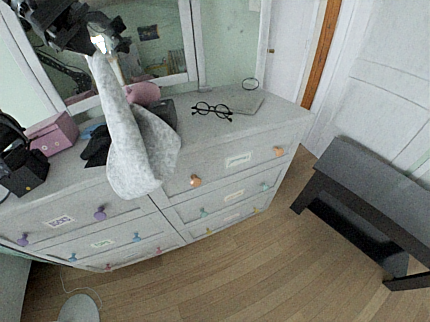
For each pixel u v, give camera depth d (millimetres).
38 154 264
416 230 362
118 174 265
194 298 668
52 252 368
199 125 380
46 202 239
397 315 413
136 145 218
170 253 851
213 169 429
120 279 725
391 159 715
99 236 417
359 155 713
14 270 427
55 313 521
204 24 464
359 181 579
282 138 463
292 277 703
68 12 108
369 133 822
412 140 558
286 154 541
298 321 539
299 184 1177
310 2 839
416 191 488
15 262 451
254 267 769
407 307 417
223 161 422
